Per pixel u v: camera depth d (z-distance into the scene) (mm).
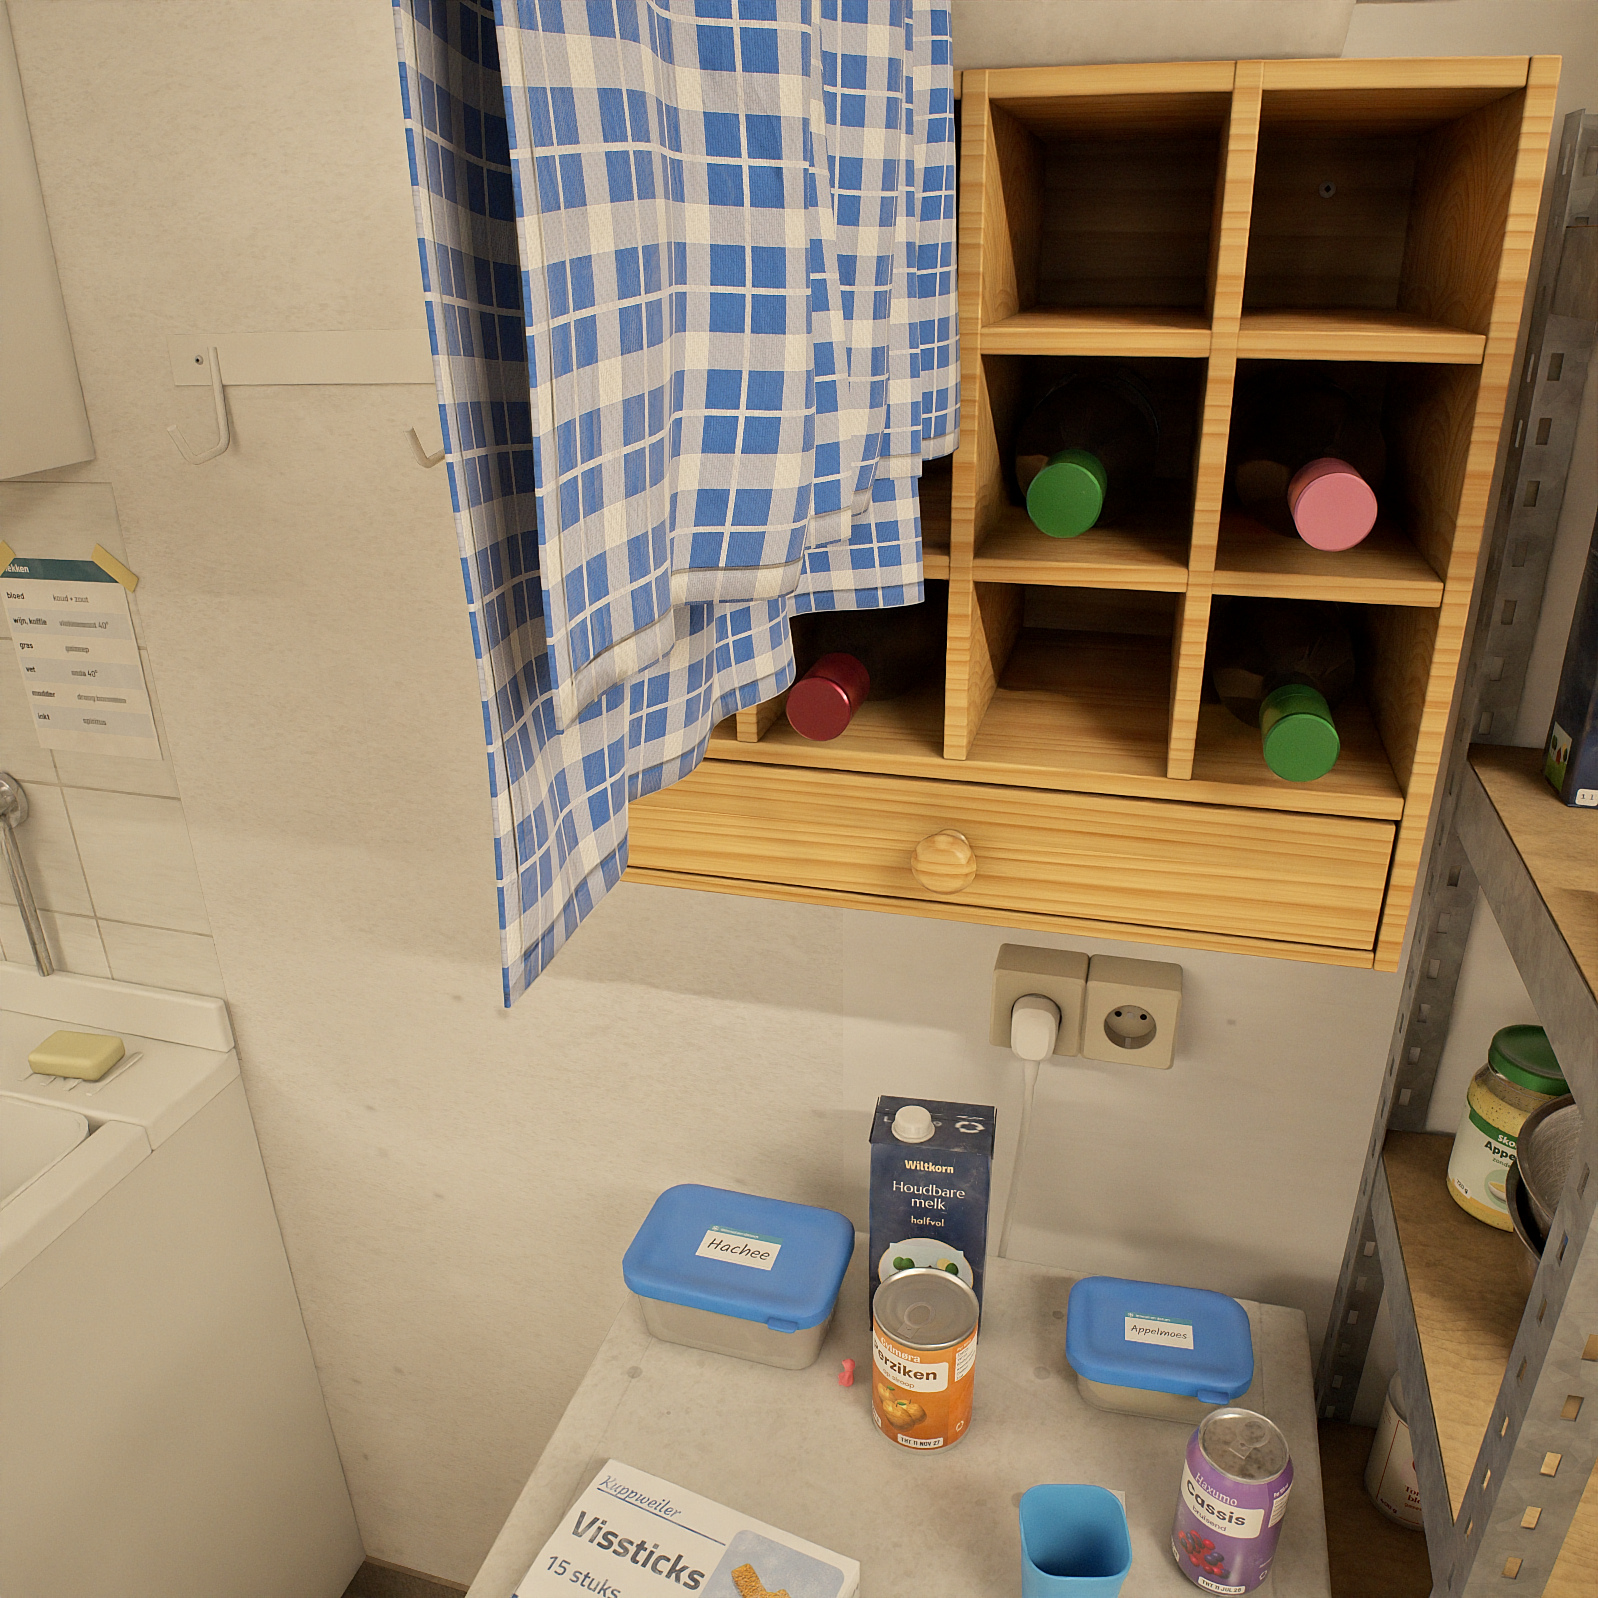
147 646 1131
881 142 409
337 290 945
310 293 952
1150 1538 835
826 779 692
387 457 989
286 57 885
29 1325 1068
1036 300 793
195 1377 1284
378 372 958
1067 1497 768
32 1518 1082
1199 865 652
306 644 1081
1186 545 642
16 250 963
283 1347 1427
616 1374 973
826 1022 1087
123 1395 1184
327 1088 1293
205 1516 1313
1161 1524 845
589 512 261
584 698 266
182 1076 1255
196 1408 1289
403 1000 1214
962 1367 878
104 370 1029
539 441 236
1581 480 768
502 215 274
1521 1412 569
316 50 877
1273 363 785
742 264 308
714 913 1074
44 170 972
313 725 1113
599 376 259
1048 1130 1068
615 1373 974
